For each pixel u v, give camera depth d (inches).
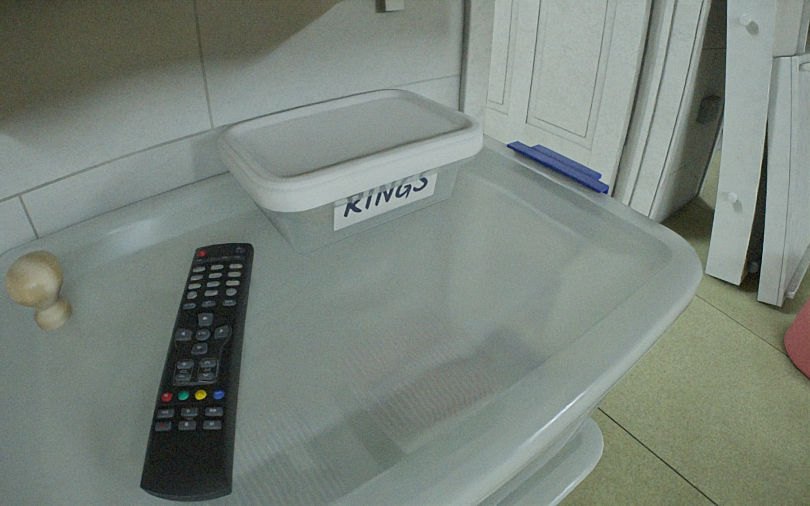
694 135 56.14
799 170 41.67
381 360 20.68
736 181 45.51
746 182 44.44
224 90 18.35
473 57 25.06
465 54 24.91
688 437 34.04
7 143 13.56
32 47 12.68
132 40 14.92
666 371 40.37
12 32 12.05
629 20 47.31
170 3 15.09
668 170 53.33
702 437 33.84
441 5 22.64
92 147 15.90
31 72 13.04
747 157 43.38
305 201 12.12
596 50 52.80
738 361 40.58
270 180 11.93
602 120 56.17
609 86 53.36
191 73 17.09
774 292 45.78
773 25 35.88
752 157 42.85
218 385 9.27
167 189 18.89
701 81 49.66
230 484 7.62
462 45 24.86
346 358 20.78
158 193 18.70
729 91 42.54
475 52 24.96
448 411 19.52
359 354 20.83
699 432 34.30
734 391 37.51
